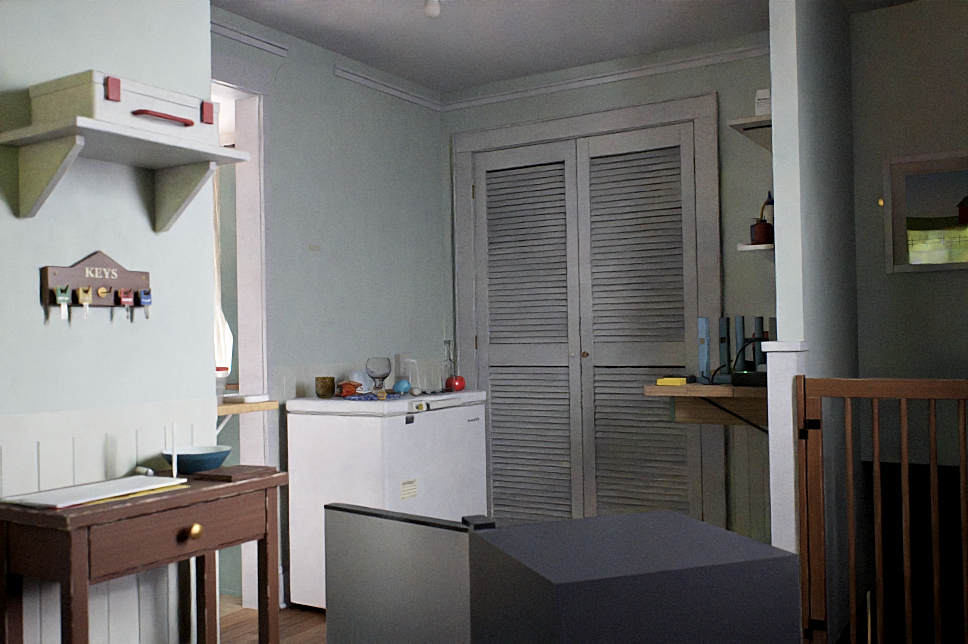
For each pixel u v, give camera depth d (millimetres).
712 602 1337
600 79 4231
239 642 3242
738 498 3897
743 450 3886
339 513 1871
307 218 3845
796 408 2707
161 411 1663
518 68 4321
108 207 1582
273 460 3614
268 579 1584
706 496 3954
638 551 1429
